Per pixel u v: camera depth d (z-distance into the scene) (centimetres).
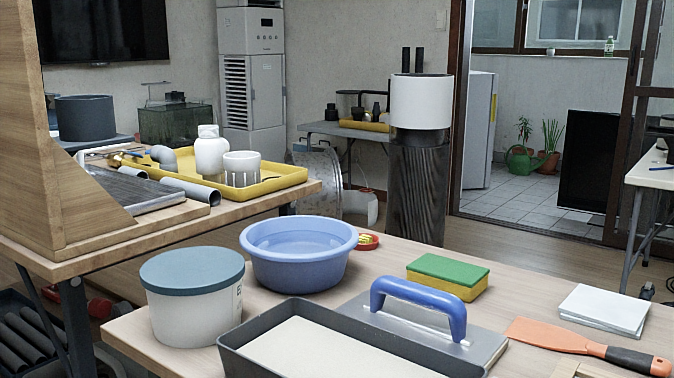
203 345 66.8
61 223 71.3
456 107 322.7
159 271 67.6
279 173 117.9
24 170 71.3
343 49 362.6
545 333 68.9
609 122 312.2
